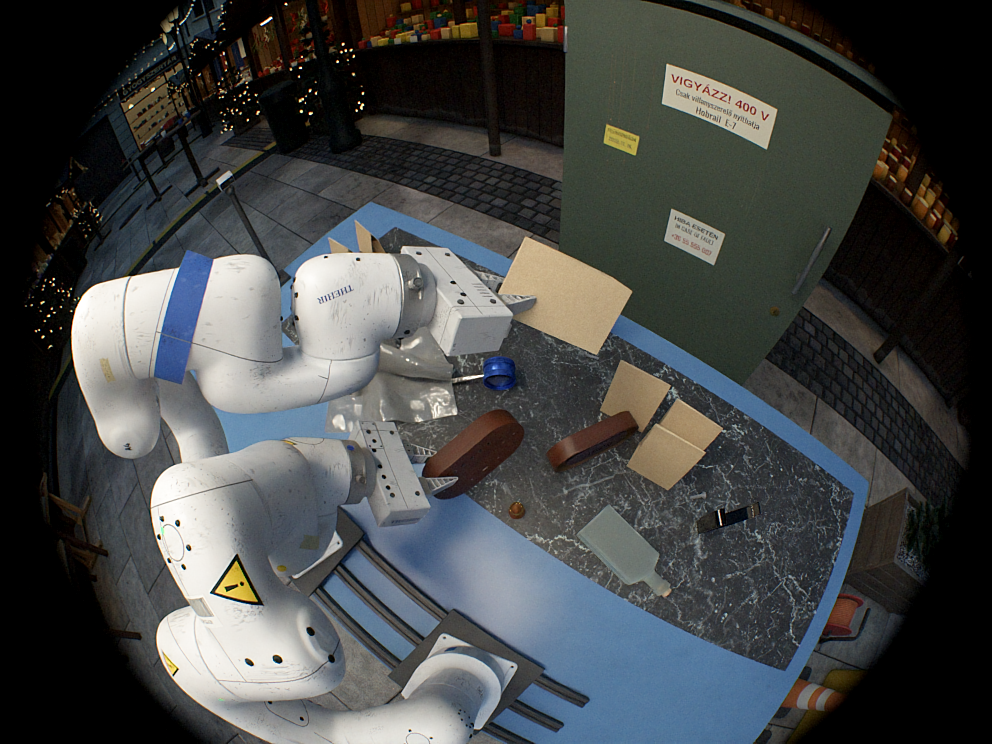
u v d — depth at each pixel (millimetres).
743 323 715
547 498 605
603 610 495
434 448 664
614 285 419
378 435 460
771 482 569
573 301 425
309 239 2204
